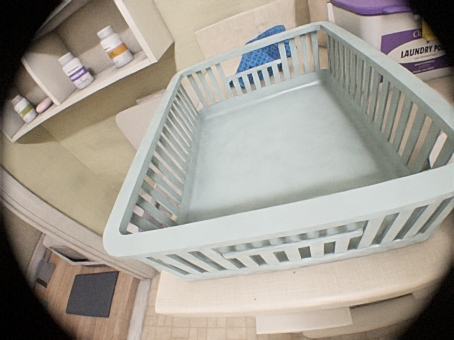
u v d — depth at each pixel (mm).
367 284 150
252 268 167
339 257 157
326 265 171
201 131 366
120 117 747
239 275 183
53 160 818
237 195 250
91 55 597
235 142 320
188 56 621
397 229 123
